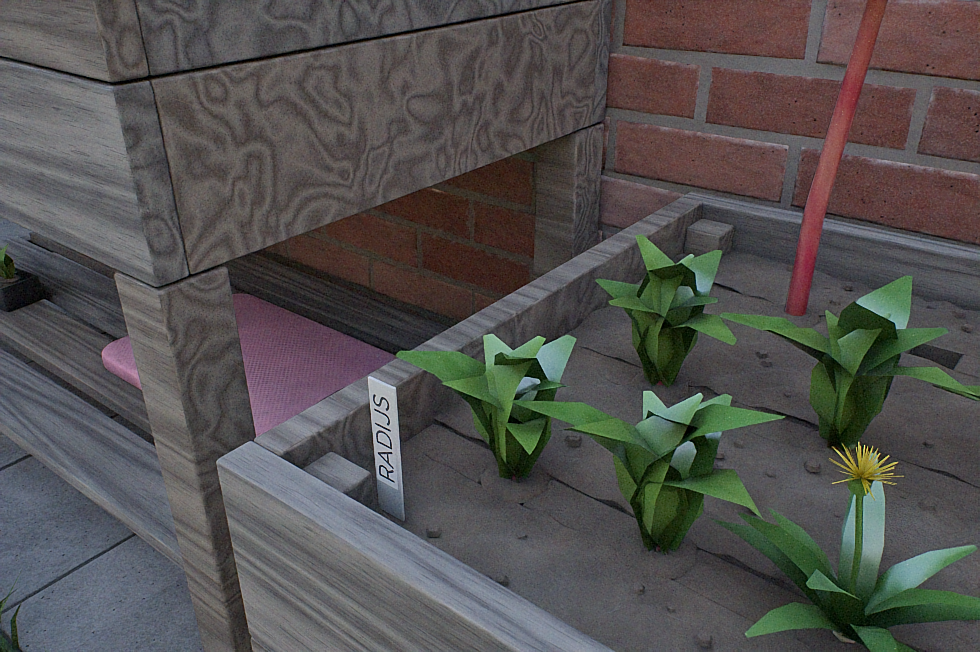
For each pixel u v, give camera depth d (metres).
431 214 1.270
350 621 0.476
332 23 0.634
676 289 0.620
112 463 0.967
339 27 0.640
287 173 0.641
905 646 0.413
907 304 0.574
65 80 0.549
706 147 0.947
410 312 1.389
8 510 1.169
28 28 0.553
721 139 0.932
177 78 0.548
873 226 0.868
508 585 0.483
